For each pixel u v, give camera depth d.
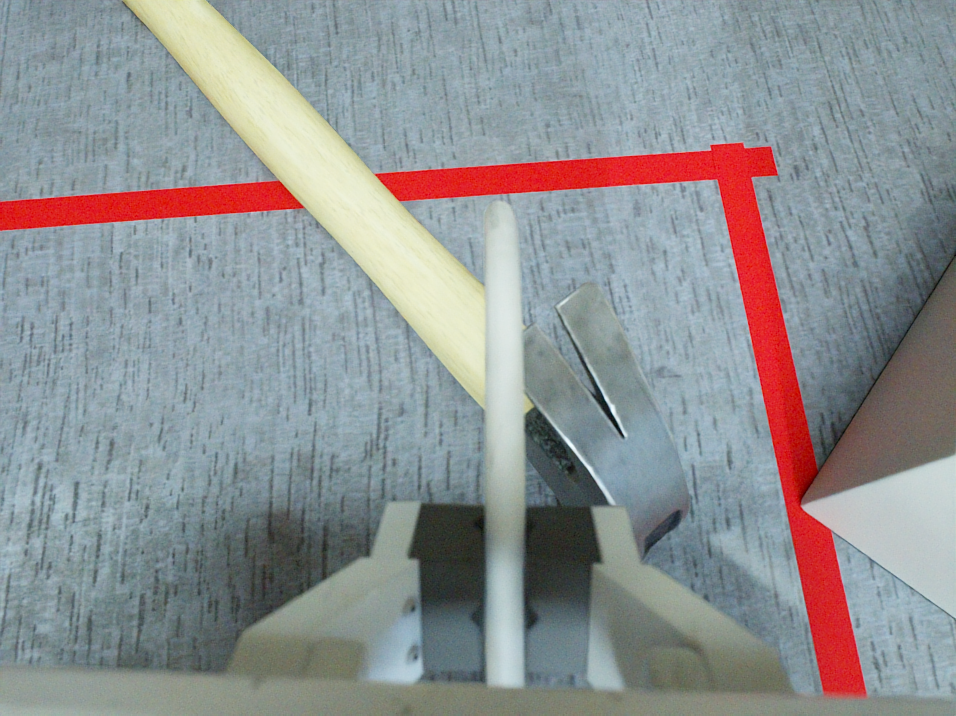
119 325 0.251
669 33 0.285
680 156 0.267
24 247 0.262
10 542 0.228
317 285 0.254
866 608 0.215
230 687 0.064
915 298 0.246
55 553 0.227
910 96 0.273
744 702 0.062
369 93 0.280
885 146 0.266
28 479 0.234
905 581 0.213
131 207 0.266
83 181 0.271
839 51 0.280
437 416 0.238
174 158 0.273
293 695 0.063
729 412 0.235
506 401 0.105
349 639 0.080
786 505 0.225
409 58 0.285
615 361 0.140
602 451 0.142
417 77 0.282
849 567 0.219
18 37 0.294
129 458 0.236
